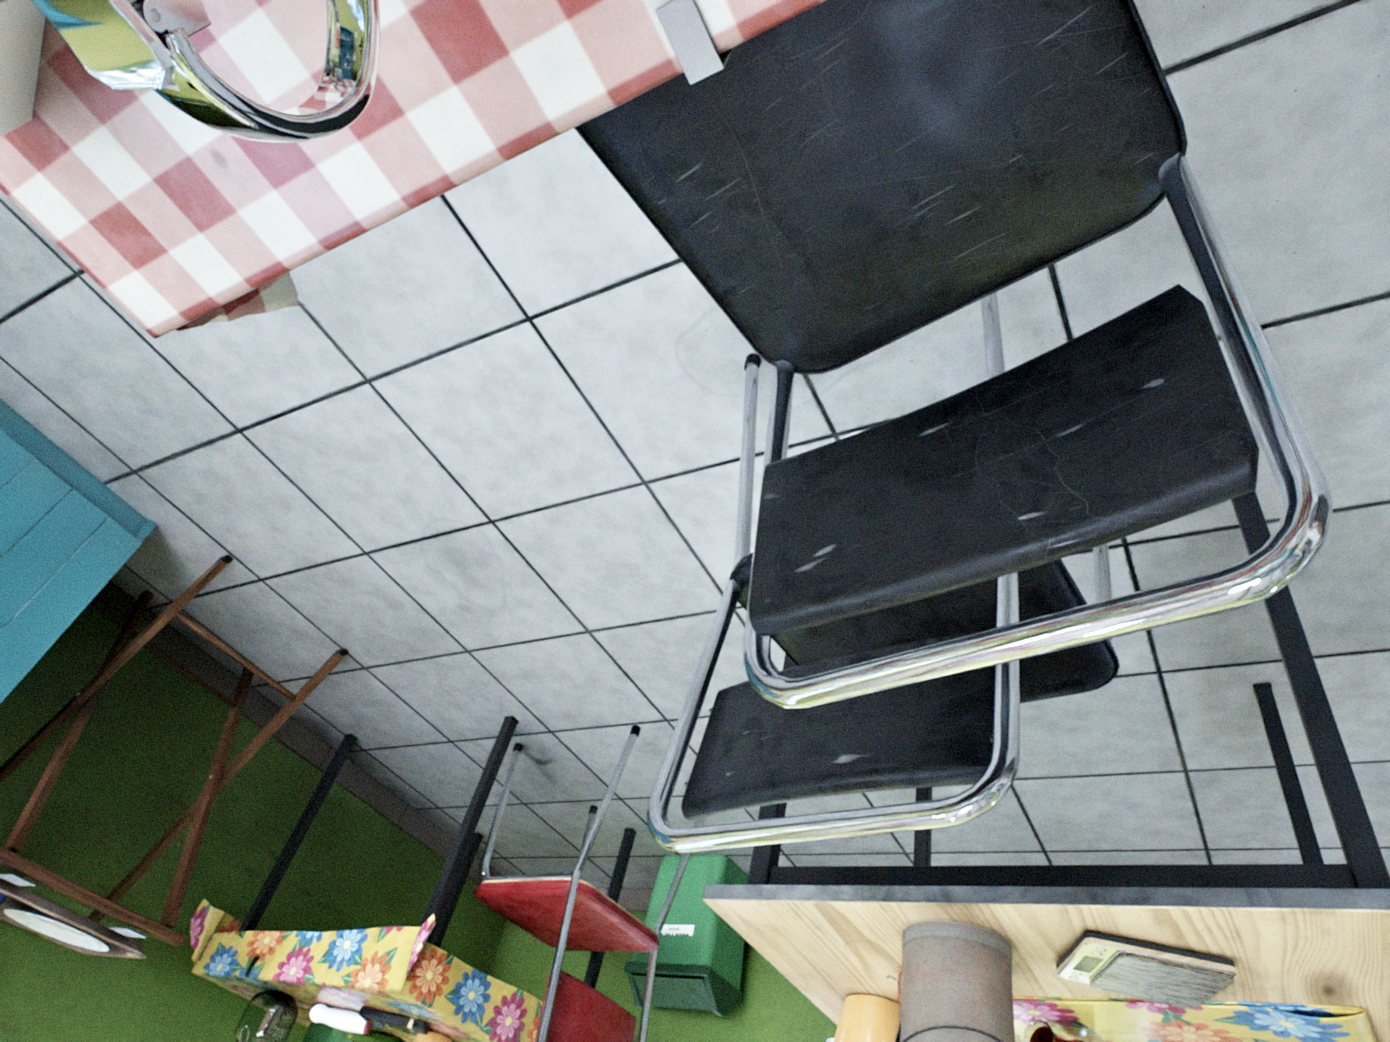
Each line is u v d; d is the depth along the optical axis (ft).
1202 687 5.836
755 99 2.259
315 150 1.549
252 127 0.908
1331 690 5.594
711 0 1.243
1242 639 5.431
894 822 2.320
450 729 8.661
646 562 6.119
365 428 5.729
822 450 2.317
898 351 4.459
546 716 8.049
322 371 5.433
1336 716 5.763
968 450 1.986
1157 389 1.708
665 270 4.404
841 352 2.775
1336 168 3.439
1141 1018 3.667
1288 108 3.327
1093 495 1.684
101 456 6.575
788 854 9.107
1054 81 2.088
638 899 10.598
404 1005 6.681
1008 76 2.099
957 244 2.428
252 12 1.394
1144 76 2.055
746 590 3.733
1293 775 5.210
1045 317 4.154
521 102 1.408
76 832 7.312
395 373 5.314
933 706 2.607
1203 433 1.579
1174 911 2.939
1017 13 2.004
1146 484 1.612
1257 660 5.538
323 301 5.022
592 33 1.308
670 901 7.861
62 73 1.544
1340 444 4.311
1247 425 1.550
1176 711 6.075
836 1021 4.641
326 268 4.846
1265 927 2.886
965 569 1.817
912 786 2.482
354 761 9.744
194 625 7.119
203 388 5.780
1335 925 2.779
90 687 6.687
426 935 6.467
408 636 7.533
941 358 4.435
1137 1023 3.718
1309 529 1.447
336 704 8.795
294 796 9.097
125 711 7.833
